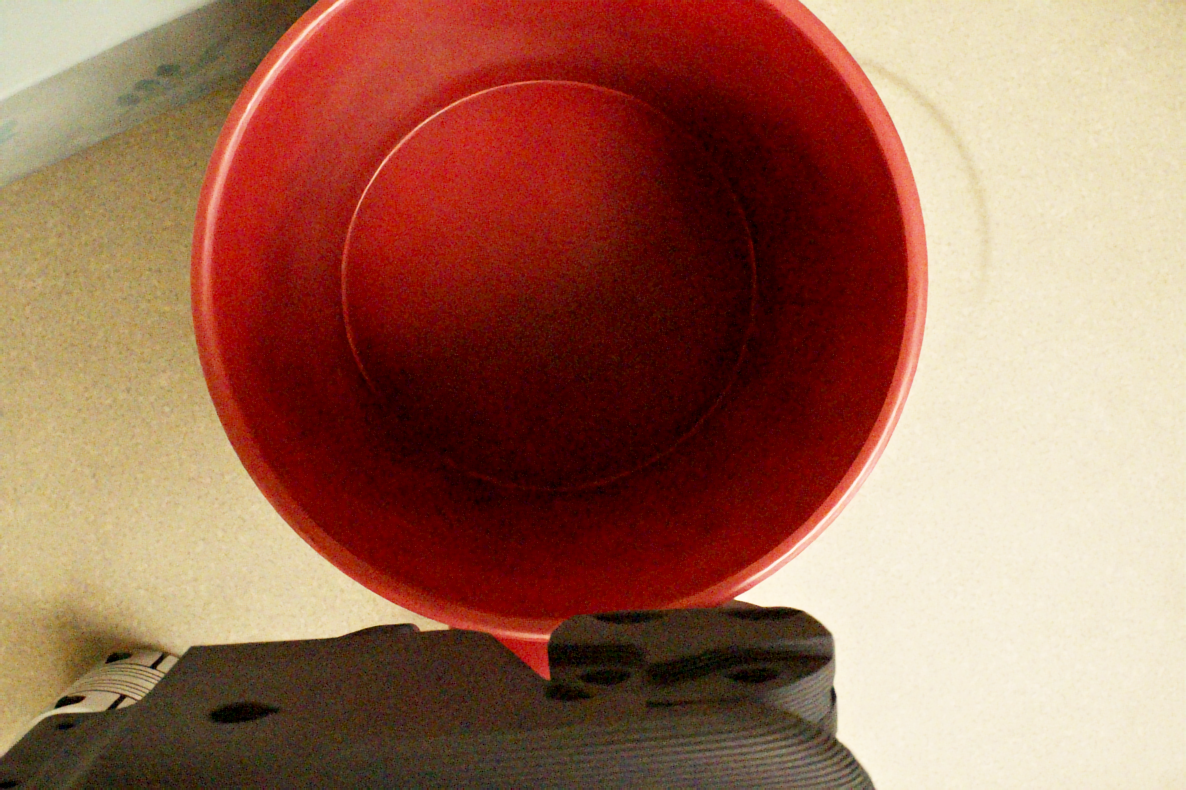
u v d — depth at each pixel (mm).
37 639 234
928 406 238
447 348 229
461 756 71
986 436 239
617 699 75
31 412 231
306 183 177
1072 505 241
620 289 230
